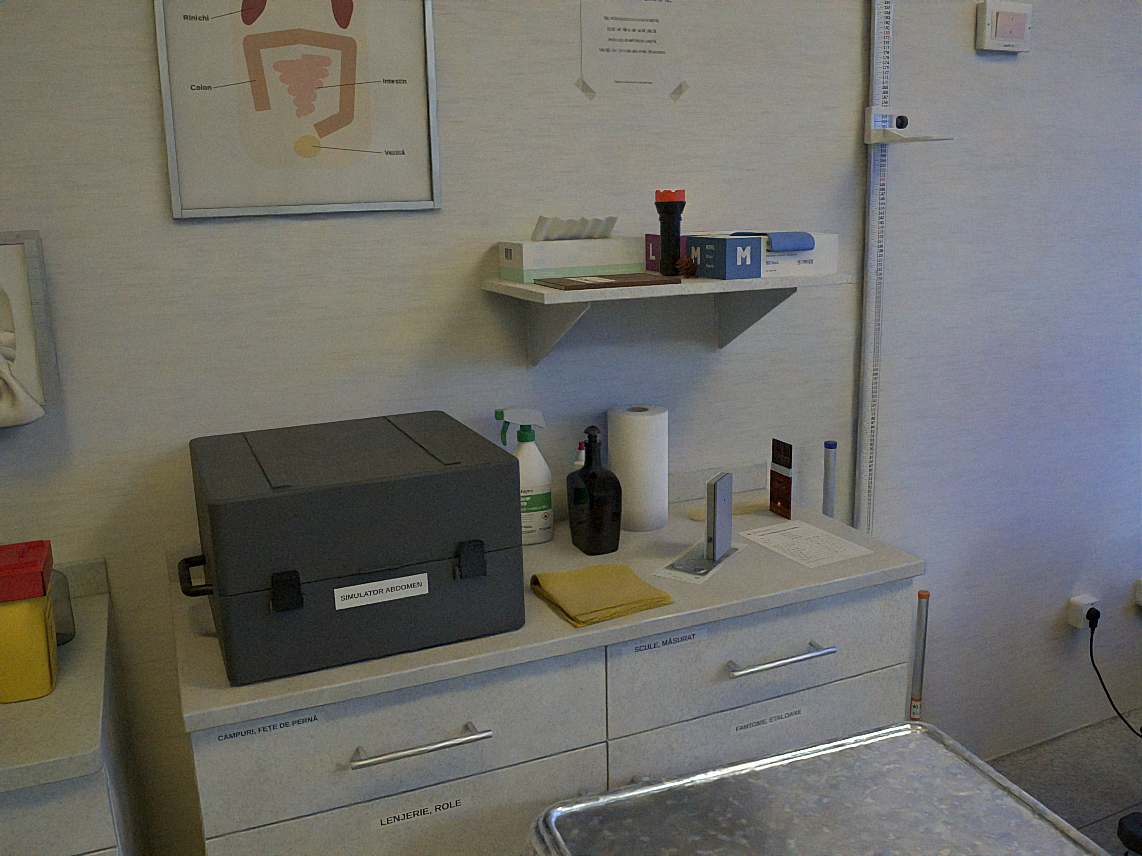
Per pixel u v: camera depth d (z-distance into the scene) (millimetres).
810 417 2163
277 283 1665
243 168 1602
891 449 2273
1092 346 2478
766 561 1712
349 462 1412
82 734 1192
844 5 1996
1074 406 2494
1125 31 2321
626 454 1848
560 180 1829
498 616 1441
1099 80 2316
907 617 1732
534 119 1786
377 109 1668
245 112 1586
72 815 1179
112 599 1656
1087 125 2328
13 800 1148
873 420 2201
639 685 1531
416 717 1390
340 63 1629
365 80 1650
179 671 1355
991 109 2200
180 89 1541
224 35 1550
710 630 1565
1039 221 2323
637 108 1861
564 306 1701
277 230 1648
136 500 1642
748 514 1962
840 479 2230
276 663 1317
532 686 1455
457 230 1770
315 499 1296
